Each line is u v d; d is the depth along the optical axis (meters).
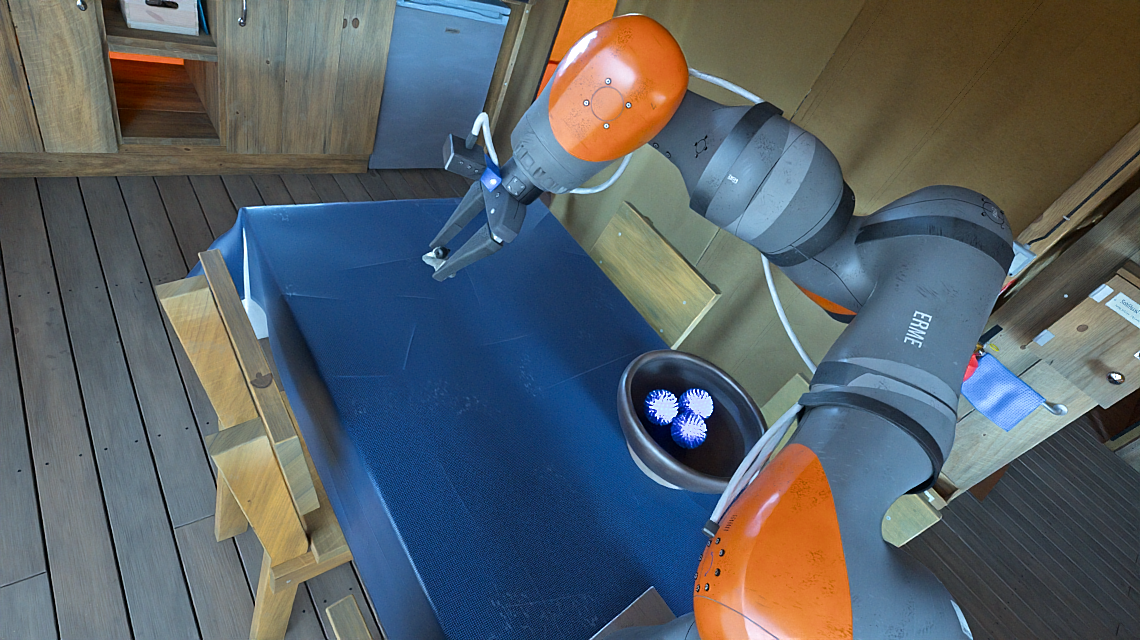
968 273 0.558
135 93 2.227
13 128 1.812
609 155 0.620
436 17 2.359
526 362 1.117
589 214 2.653
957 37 1.541
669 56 0.557
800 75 1.875
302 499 0.846
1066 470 3.178
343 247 1.155
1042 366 1.623
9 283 1.661
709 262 2.281
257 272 1.197
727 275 2.232
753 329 2.182
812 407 0.579
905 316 0.562
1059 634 2.241
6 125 1.797
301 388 1.027
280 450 0.729
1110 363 1.392
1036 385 1.642
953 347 0.553
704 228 2.275
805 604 0.430
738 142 0.594
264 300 1.142
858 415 0.527
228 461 0.733
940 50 1.577
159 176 2.191
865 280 0.658
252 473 0.781
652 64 0.554
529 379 1.088
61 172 2.001
